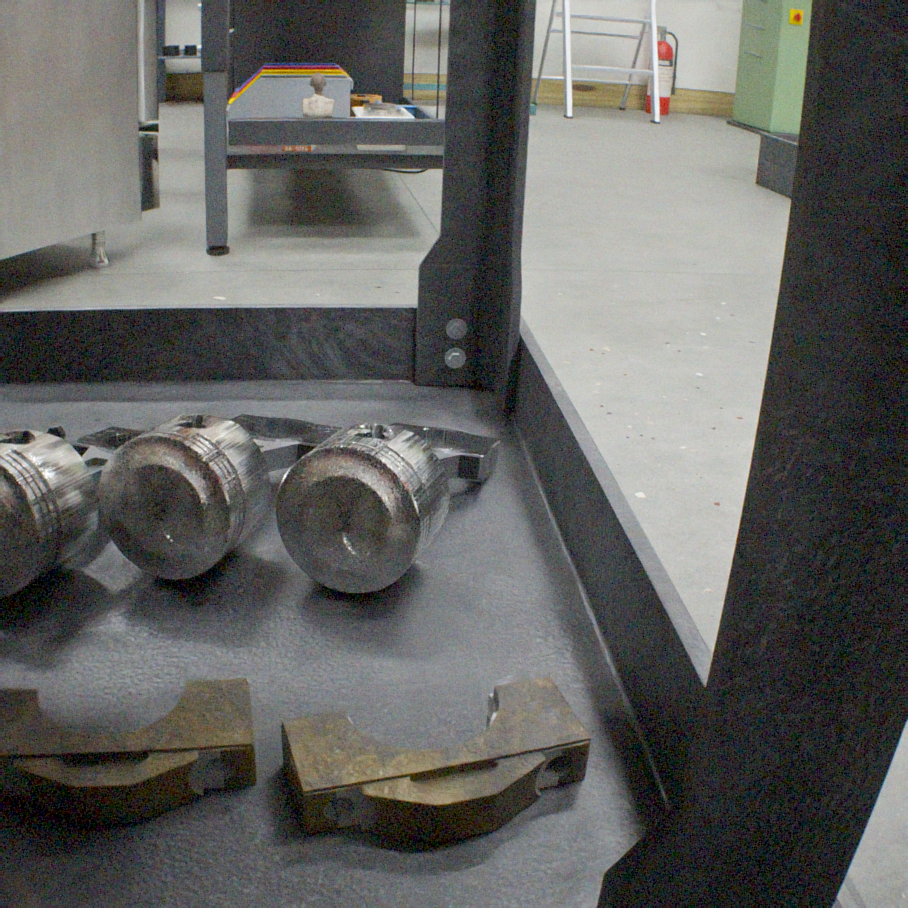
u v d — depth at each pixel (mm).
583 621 537
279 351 825
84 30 1581
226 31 1744
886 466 198
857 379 189
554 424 651
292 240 2071
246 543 596
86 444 646
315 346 826
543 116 4629
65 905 340
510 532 623
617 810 407
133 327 803
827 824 243
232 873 365
